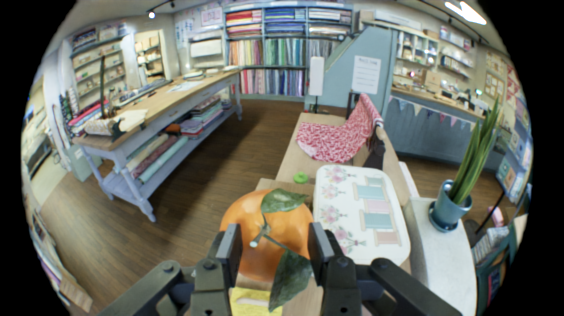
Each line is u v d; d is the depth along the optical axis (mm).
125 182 1570
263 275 121
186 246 1356
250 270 121
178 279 66
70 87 1469
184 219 1581
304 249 128
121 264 1109
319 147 1002
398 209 406
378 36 1097
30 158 1788
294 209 138
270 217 128
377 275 64
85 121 1111
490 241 673
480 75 2238
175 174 2106
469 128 1721
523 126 372
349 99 1167
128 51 2718
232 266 87
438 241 397
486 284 507
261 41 3563
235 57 3776
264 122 3173
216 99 2538
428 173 2003
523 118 353
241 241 118
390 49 1124
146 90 1992
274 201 132
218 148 2546
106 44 2100
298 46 3392
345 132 1082
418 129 2036
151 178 1628
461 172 366
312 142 1044
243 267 123
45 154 2513
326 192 469
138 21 2614
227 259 82
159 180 1606
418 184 1856
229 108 2927
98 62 2040
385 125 2157
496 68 1441
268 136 2776
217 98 2556
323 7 2815
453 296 243
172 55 4063
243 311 310
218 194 1850
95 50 1901
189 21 3569
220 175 2087
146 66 4531
